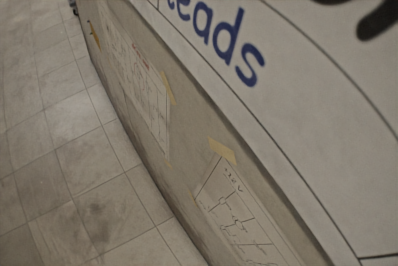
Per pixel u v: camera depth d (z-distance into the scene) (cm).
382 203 8.3
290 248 20.9
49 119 124.5
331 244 12.9
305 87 10.2
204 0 13.5
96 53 97.5
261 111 14.2
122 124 125.9
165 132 43.4
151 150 70.3
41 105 128.3
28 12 179.7
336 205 11.4
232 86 15.7
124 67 51.0
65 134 121.5
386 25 5.4
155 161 73.8
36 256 85.1
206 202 41.2
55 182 107.0
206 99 22.8
